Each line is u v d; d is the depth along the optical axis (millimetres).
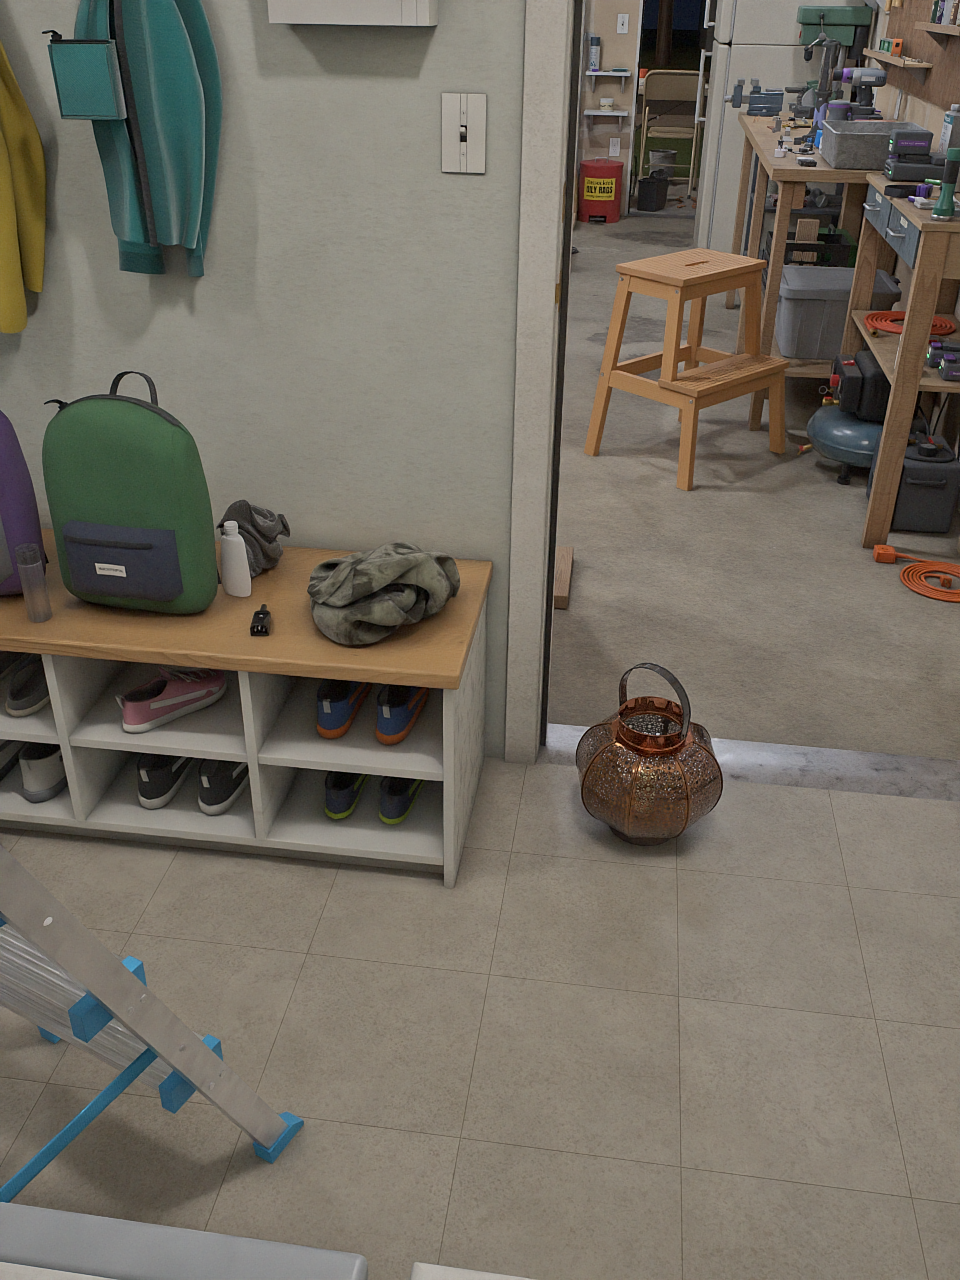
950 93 3950
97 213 1928
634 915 1971
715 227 6264
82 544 1846
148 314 2003
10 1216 484
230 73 1790
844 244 4952
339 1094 1645
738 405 4407
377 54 1747
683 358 4041
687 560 3206
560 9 1671
